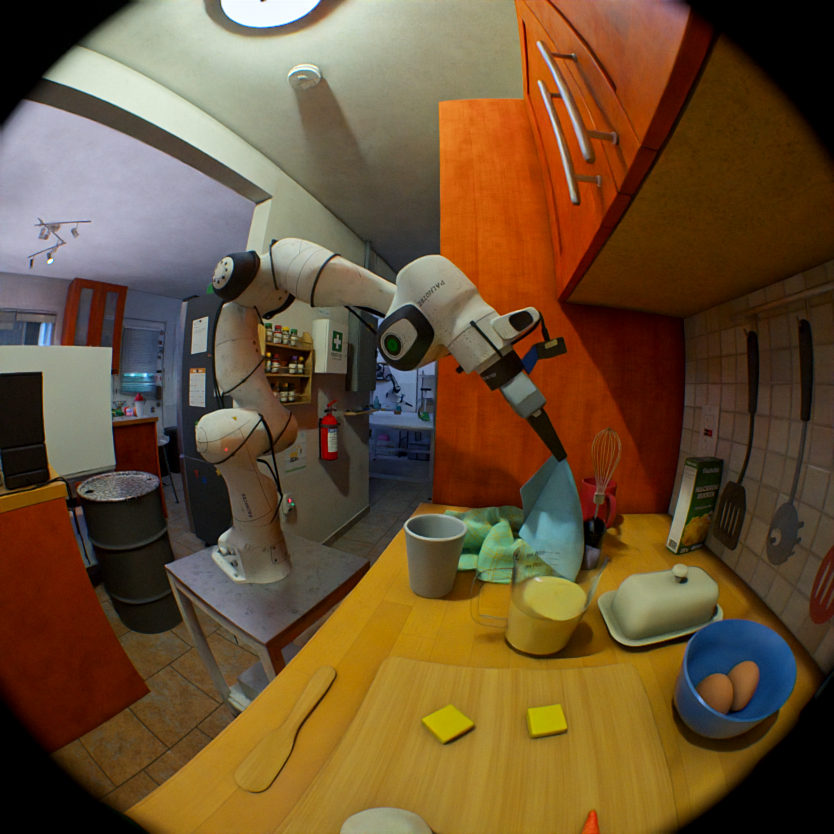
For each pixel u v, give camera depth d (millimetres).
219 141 855
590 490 567
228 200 1525
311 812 67
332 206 1816
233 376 586
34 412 430
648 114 100
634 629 235
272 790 85
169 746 372
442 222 697
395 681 217
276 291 614
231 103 702
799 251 110
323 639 286
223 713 644
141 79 313
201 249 2188
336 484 2331
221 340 584
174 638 953
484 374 427
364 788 97
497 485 714
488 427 711
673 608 221
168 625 999
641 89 88
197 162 865
